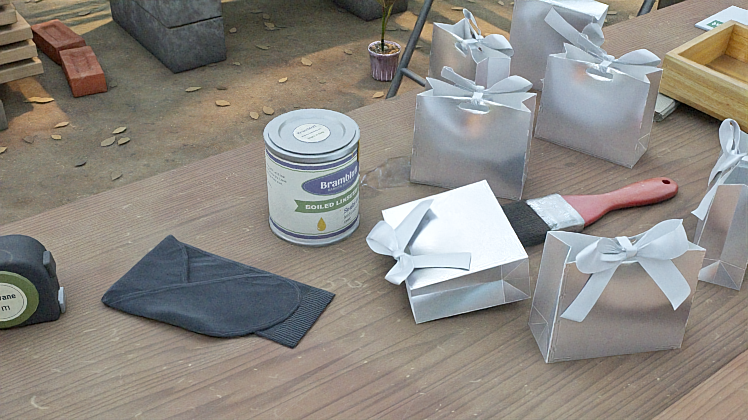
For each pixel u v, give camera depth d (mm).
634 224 840
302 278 766
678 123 1002
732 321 730
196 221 832
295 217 785
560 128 948
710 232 747
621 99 894
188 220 833
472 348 699
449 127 850
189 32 2726
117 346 694
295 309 727
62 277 761
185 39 2730
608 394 661
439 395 657
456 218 756
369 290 754
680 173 916
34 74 2546
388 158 930
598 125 921
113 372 671
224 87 2696
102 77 2636
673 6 1287
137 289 742
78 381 663
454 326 719
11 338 699
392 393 658
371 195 873
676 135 980
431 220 763
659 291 666
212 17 2750
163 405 645
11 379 663
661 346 698
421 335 710
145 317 722
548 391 662
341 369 677
